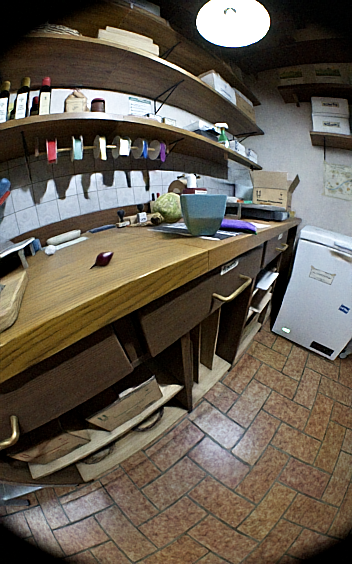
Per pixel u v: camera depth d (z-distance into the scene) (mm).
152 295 195
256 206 595
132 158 630
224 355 883
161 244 287
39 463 145
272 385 783
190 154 836
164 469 426
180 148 712
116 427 335
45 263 270
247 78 584
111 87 320
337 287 661
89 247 334
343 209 770
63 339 125
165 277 200
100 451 415
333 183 735
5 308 94
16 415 88
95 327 150
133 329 229
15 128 127
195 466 439
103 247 313
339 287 650
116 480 342
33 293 153
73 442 233
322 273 713
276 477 308
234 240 296
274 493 236
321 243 659
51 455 179
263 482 305
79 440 248
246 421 621
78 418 326
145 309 208
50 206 470
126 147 456
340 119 318
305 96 400
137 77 291
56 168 412
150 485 344
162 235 360
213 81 414
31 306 127
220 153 799
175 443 552
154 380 370
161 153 559
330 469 219
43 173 382
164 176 806
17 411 91
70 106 212
